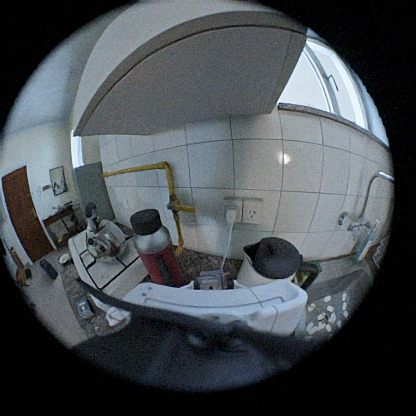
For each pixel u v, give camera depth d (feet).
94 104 0.317
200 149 1.145
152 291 0.322
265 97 0.451
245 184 1.063
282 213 0.965
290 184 0.854
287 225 0.966
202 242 1.542
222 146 1.042
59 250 3.588
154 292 0.318
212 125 1.008
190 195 1.375
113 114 0.509
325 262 0.653
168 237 0.773
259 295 0.255
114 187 2.170
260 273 0.485
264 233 1.115
